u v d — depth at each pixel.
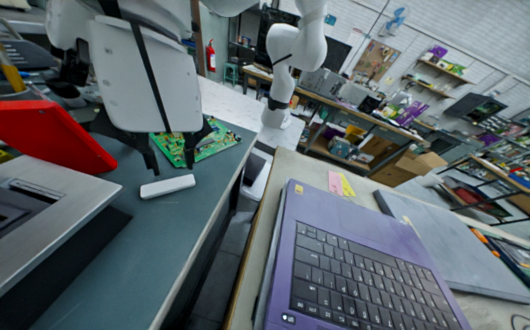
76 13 0.184
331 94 1.223
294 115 2.002
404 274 0.184
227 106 0.687
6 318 0.084
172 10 0.102
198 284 0.551
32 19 0.511
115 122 0.124
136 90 0.120
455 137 2.863
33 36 0.716
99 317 0.112
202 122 0.185
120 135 0.137
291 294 0.136
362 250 0.193
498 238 0.391
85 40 0.209
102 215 0.132
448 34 2.141
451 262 0.264
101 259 0.138
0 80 0.274
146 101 0.129
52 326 0.102
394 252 0.205
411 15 2.105
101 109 0.121
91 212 0.113
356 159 1.714
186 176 0.231
